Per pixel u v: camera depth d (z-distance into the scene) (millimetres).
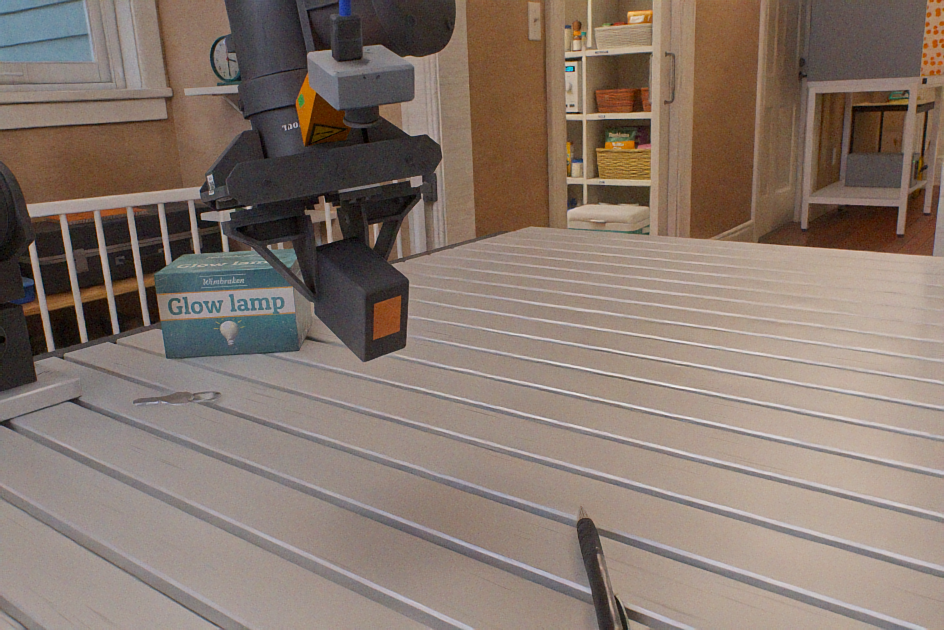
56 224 2205
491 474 532
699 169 3882
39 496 531
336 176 409
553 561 431
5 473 567
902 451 537
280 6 407
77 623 398
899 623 372
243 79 427
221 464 565
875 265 1055
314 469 551
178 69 2565
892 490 487
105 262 1633
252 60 416
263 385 733
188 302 791
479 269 1143
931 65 5344
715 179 4065
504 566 437
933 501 473
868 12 4654
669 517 469
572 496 498
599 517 473
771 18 4692
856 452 538
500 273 1120
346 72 332
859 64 4743
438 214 2070
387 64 342
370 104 343
